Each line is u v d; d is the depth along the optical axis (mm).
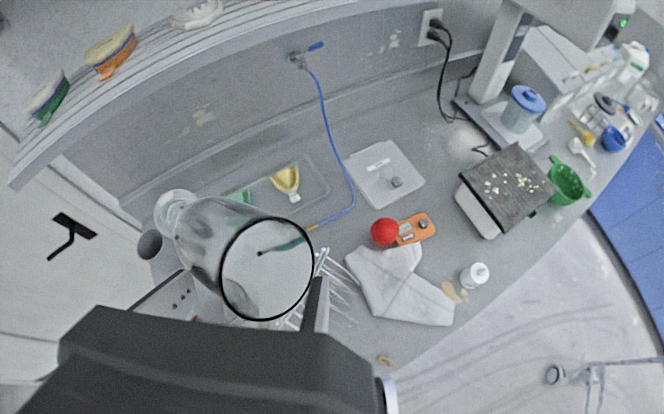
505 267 571
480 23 683
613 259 1386
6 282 488
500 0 618
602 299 1282
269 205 667
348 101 716
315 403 55
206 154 626
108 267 762
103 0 252
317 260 585
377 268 578
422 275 578
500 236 604
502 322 1314
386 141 732
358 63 641
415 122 767
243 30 271
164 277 600
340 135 755
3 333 600
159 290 116
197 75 462
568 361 1158
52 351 943
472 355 1255
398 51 662
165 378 57
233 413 51
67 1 214
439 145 727
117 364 58
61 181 429
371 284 558
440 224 627
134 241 727
